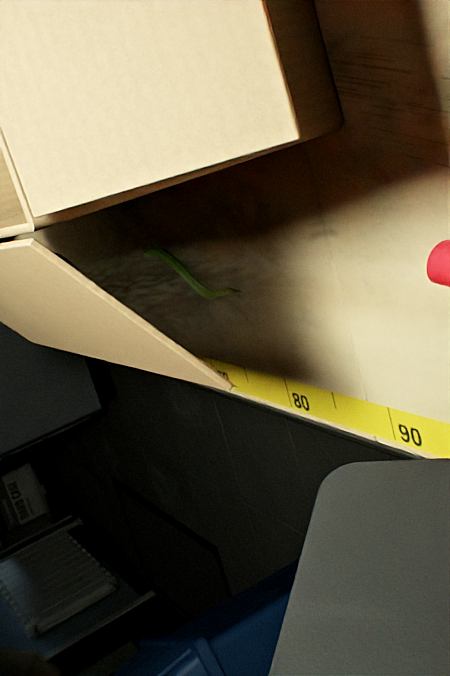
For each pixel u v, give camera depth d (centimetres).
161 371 39.3
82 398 356.1
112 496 445.3
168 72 25.1
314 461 233.2
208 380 34.5
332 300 42.7
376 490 10.6
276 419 243.4
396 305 38.4
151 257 60.6
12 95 27.7
